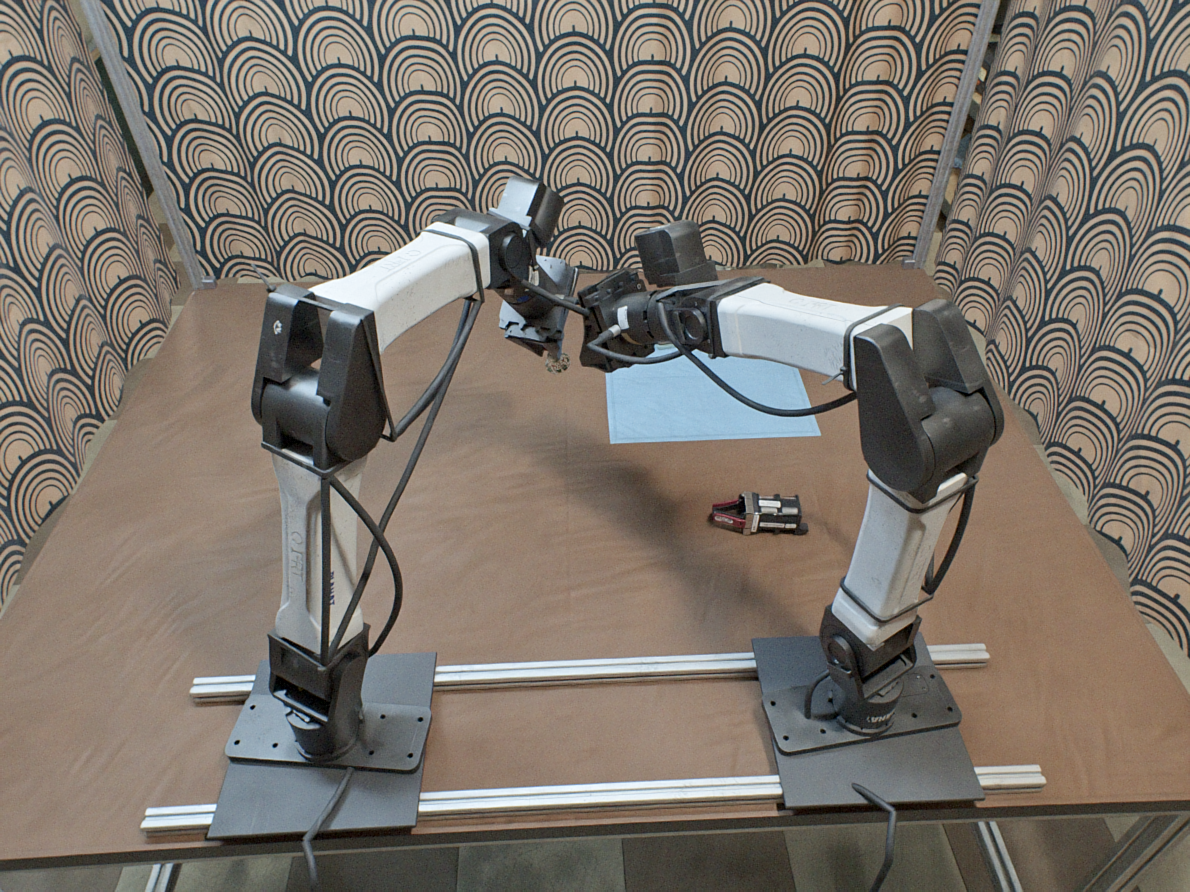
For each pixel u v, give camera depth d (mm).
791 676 942
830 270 1626
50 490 1159
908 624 818
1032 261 1249
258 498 1186
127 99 1352
